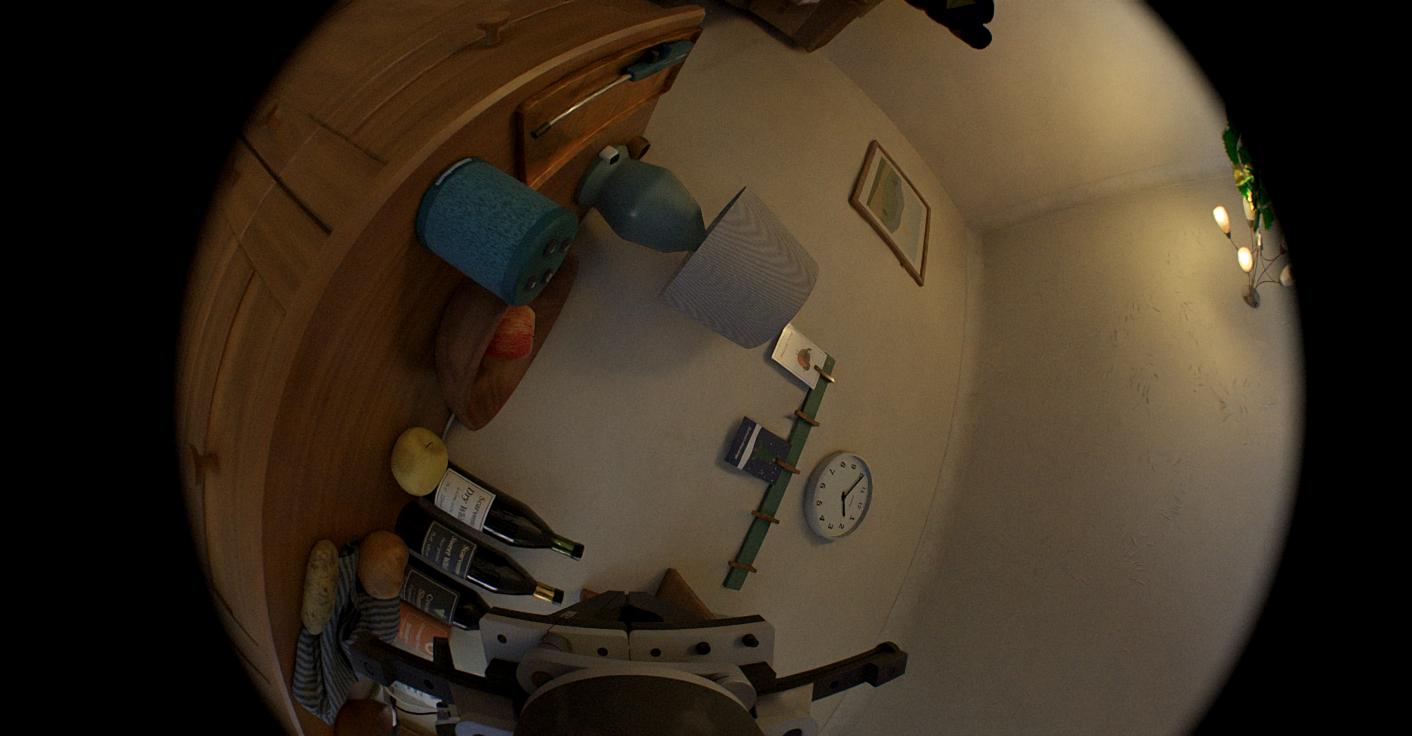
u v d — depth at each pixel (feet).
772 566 2.389
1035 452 2.976
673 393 2.064
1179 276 1.218
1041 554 2.308
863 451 2.973
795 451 2.484
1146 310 1.827
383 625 0.468
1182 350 1.233
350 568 0.383
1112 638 0.990
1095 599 1.438
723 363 2.256
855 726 2.627
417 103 0.285
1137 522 1.384
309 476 0.269
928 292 3.931
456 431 1.367
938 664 2.513
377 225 0.301
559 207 0.585
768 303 1.522
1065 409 2.788
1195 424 0.947
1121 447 1.897
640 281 1.974
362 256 0.301
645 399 1.969
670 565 1.976
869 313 3.134
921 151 4.593
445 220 0.438
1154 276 1.673
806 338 2.565
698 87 2.235
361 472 0.535
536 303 1.434
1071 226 3.239
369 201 0.253
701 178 2.224
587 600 0.355
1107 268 2.510
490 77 0.385
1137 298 1.979
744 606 2.242
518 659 0.174
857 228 3.174
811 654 2.598
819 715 2.684
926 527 3.639
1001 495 3.147
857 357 2.984
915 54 2.771
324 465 0.334
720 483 2.200
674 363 2.076
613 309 1.883
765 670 0.230
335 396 0.353
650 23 0.553
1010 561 2.602
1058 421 2.830
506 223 0.498
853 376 2.938
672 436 2.046
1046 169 3.171
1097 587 1.492
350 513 0.476
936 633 2.816
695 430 2.128
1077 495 2.233
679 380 2.088
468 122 0.360
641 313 1.974
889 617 3.262
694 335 2.154
